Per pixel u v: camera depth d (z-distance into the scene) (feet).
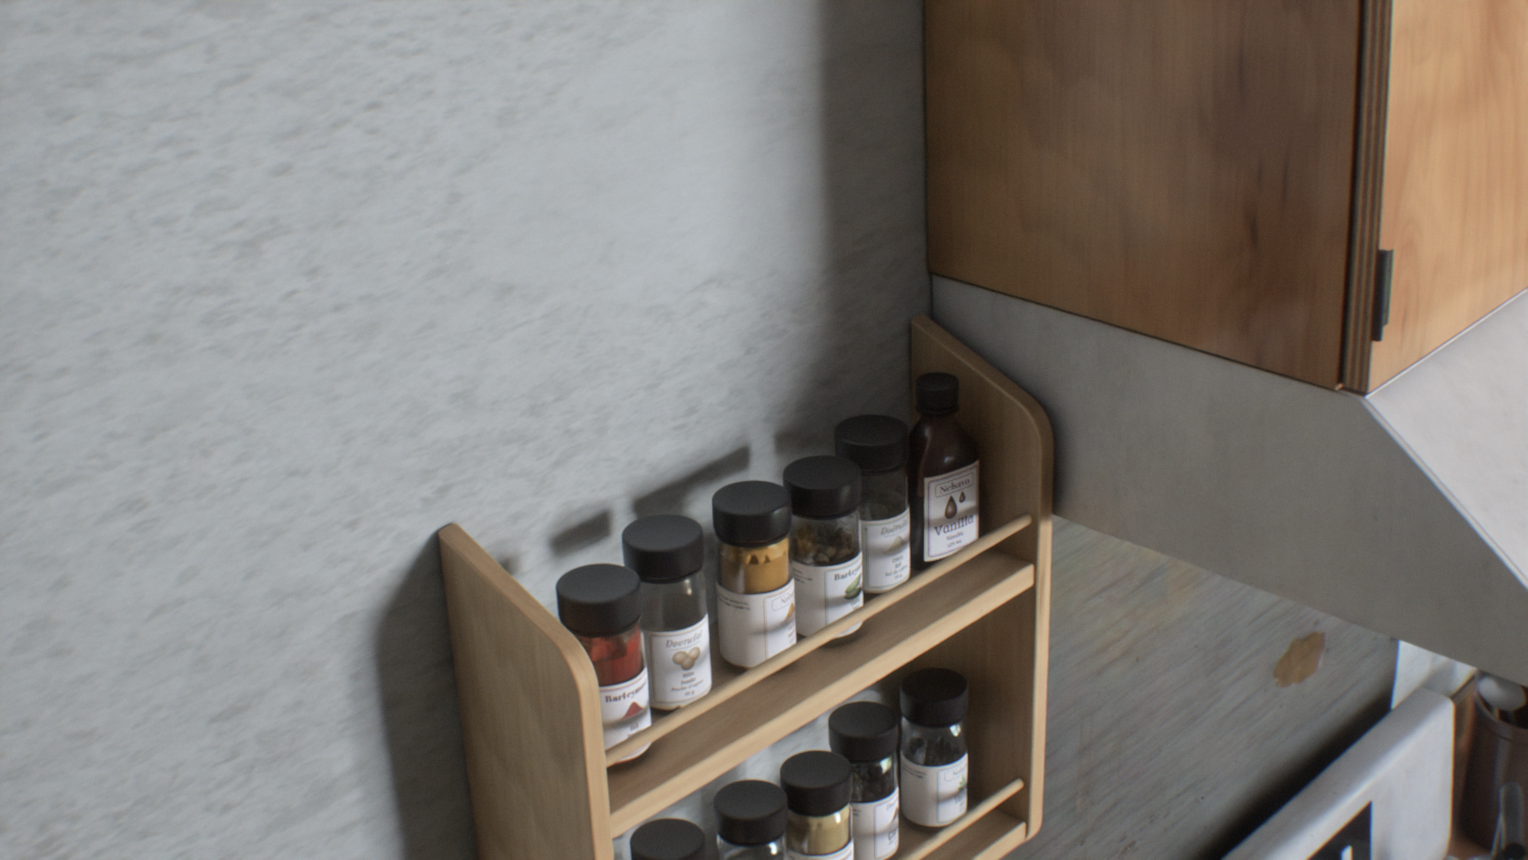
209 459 3.183
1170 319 3.941
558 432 3.716
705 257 3.869
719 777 4.315
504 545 3.694
